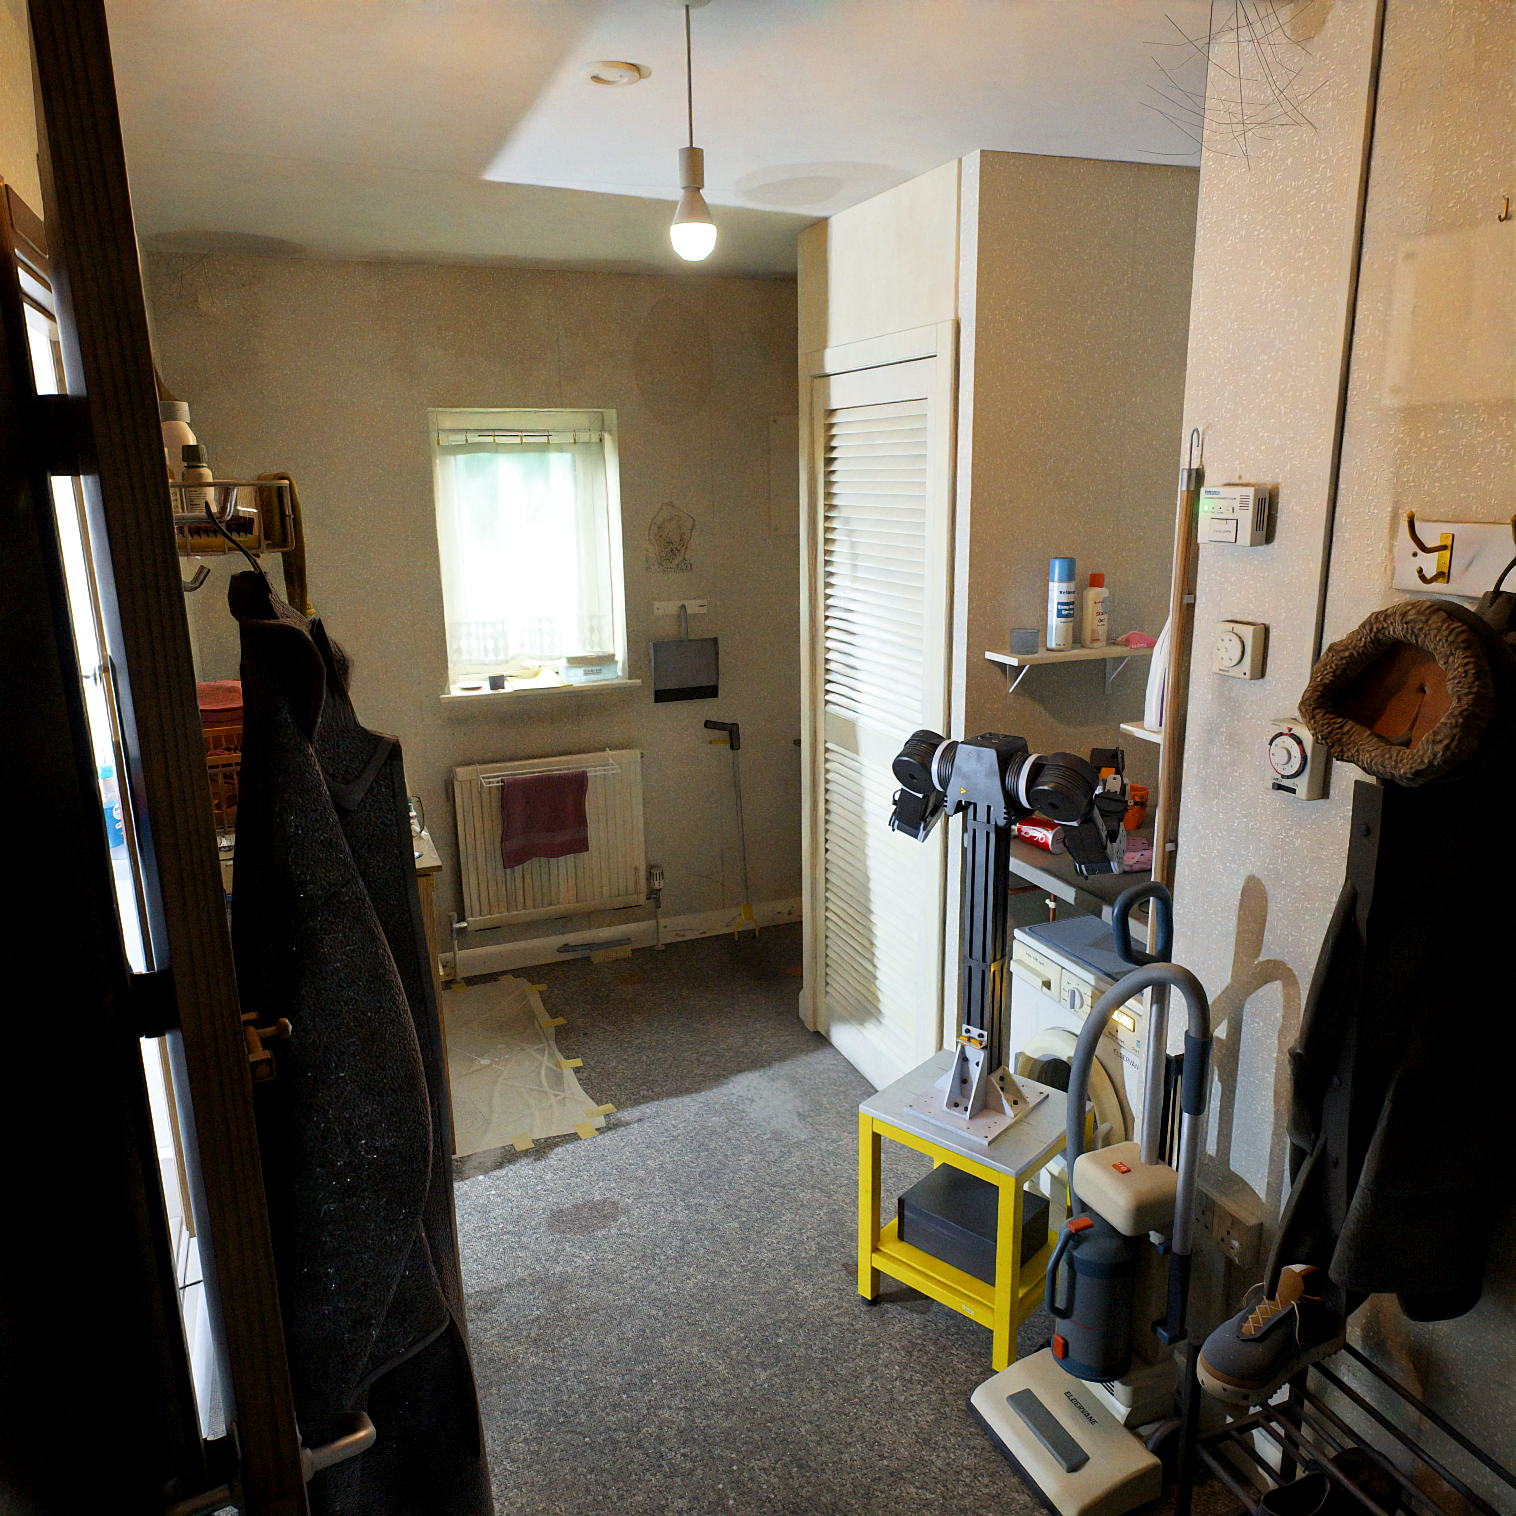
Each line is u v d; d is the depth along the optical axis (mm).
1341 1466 1704
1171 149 2455
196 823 726
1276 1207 1960
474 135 2269
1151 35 1798
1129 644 2703
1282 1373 1702
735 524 4211
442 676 3943
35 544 1403
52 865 1301
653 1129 3200
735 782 4436
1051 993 2603
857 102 2103
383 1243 1020
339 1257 1002
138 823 1169
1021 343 2561
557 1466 2121
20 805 1189
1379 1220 1478
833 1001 3604
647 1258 2677
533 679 4201
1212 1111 2080
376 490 3738
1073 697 2822
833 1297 2541
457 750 4017
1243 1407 2087
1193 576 1985
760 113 2159
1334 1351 1769
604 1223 2804
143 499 676
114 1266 1389
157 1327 1624
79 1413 1151
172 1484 934
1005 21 1731
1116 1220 1979
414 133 2249
